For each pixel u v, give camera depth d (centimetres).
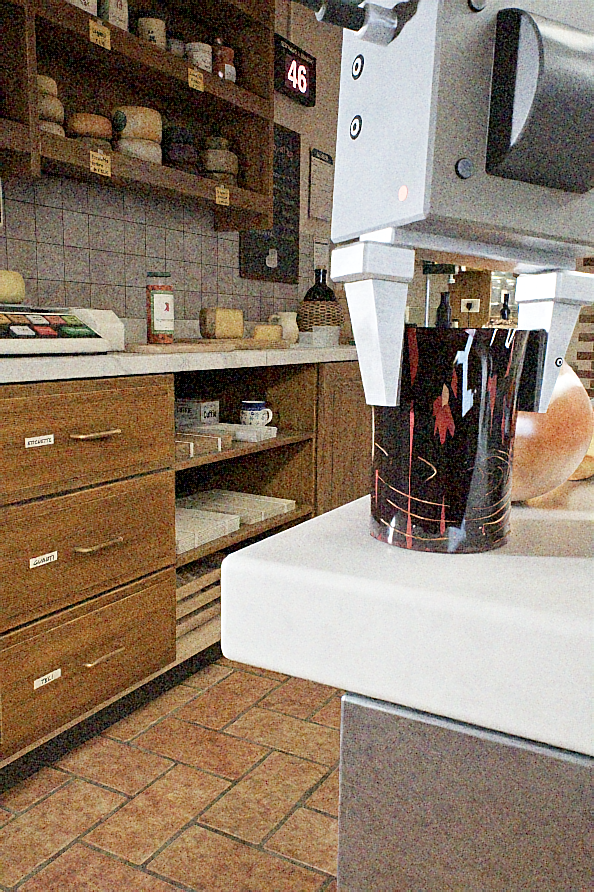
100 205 241.5
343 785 26.3
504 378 27.8
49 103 198.2
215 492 266.7
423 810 24.9
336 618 25.6
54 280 228.1
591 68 23.5
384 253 25.6
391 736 25.2
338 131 28.9
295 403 259.6
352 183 27.9
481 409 27.6
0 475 145.1
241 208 283.3
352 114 28.0
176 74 230.8
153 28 226.2
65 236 230.3
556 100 23.1
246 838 150.1
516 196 25.4
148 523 183.5
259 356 218.6
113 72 234.1
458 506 28.1
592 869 22.5
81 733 182.2
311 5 24.6
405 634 24.5
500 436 28.3
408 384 27.8
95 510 167.7
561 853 22.9
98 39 202.8
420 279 481.4
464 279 521.2
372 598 24.9
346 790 26.3
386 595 24.7
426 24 24.0
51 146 192.5
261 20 266.6
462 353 27.0
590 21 26.0
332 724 193.4
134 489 178.6
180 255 277.3
